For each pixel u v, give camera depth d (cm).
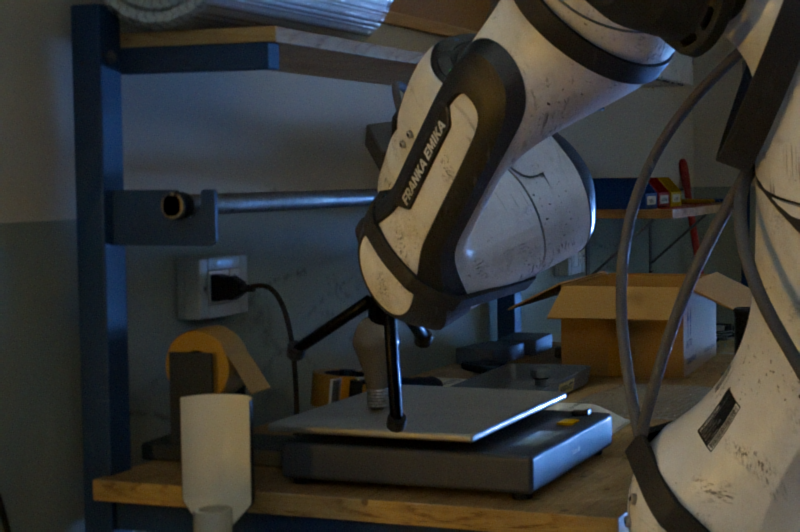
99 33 159.2
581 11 79.1
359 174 231.5
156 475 161.8
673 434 73.4
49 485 160.6
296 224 212.4
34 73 157.7
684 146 433.6
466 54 83.9
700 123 443.5
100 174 159.9
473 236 95.1
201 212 157.9
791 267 65.3
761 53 64.4
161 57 161.2
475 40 84.3
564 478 158.4
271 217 205.6
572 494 150.5
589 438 164.5
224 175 193.9
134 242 160.9
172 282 182.7
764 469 68.3
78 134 160.6
